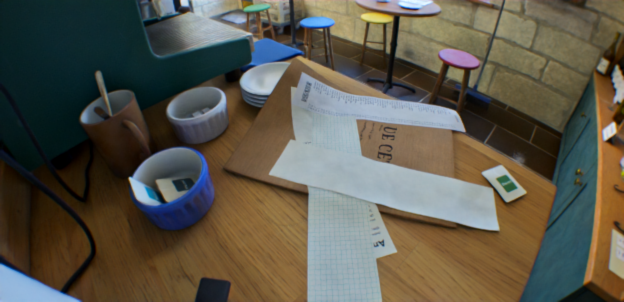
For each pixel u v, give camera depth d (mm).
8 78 216
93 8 264
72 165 341
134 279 220
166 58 374
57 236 246
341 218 276
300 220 278
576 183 795
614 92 1073
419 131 377
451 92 2193
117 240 251
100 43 292
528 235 243
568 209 824
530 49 1708
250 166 331
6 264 92
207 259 243
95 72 304
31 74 238
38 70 244
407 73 2451
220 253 248
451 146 351
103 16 279
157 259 239
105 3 273
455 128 382
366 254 245
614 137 729
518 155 1583
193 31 528
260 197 302
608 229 487
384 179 311
